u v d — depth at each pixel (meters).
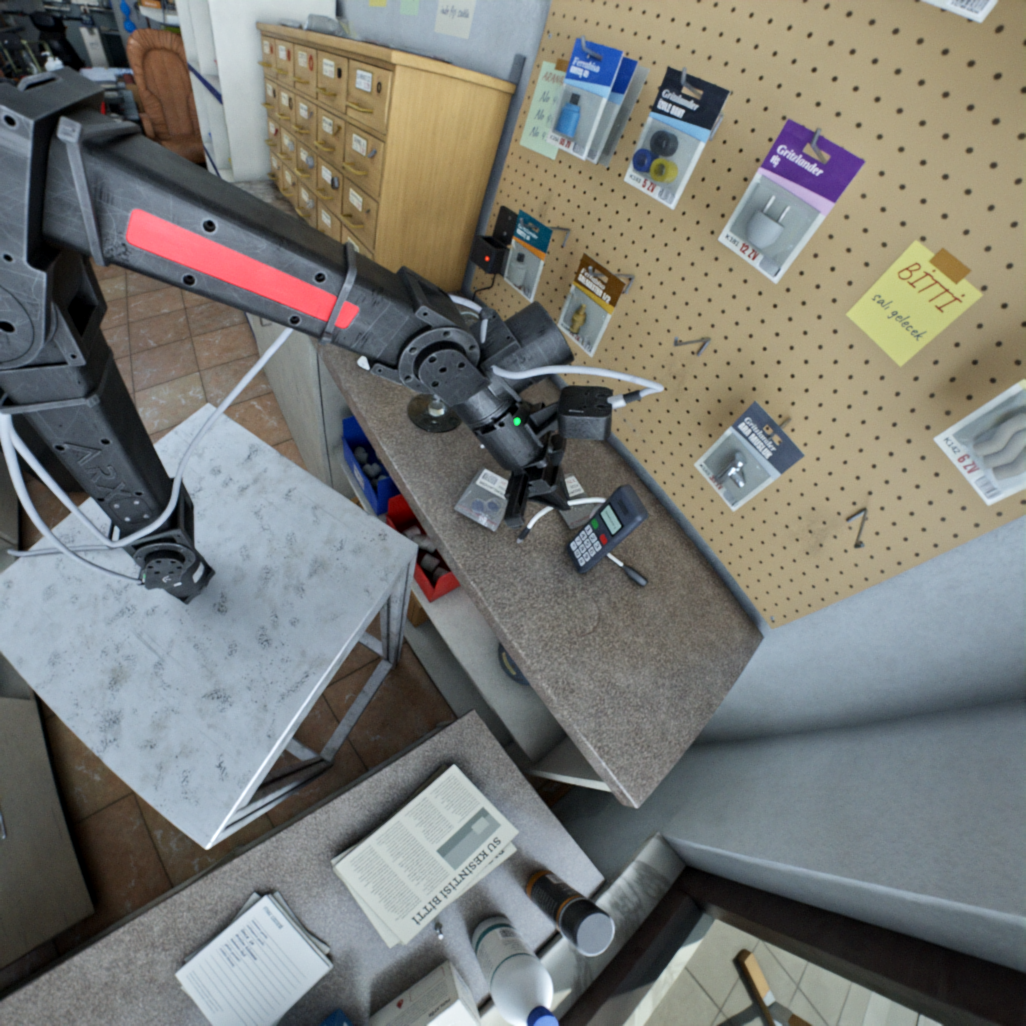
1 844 0.438
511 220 0.627
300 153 0.731
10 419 0.136
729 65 0.284
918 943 0.235
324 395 0.843
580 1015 0.391
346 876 0.446
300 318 0.188
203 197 0.118
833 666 0.511
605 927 0.374
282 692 0.361
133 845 0.687
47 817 0.560
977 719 0.327
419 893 0.461
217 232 0.130
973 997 0.173
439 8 0.510
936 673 0.378
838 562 0.443
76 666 0.289
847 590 0.443
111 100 1.772
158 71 1.840
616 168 0.449
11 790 0.514
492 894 0.506
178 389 1.466
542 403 0.440
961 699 0.356
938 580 0.354
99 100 0.096
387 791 0.556
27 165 0.070
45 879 0.478
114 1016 0.267
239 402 1.537
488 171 0.610
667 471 0.630
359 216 0.626
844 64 0.219
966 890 0.205
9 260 0.086
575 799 1.003
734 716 0.727
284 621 0.400
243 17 0.608
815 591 0.485
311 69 0.531
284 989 0.342
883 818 0.327
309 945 0.384
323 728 1.040
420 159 0.524
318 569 0.444
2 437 0.137
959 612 0.340
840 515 0.422
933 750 0.347
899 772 0.362
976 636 0.329
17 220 0.079
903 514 0.356
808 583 0.491
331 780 0.968
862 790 0.385
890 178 0.241
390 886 0.456
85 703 0.277
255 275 0.156
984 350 0.241
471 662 0.836
